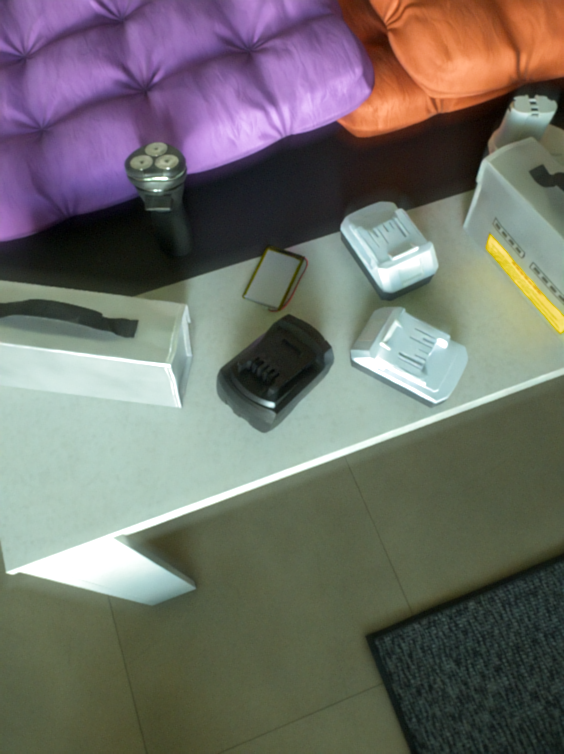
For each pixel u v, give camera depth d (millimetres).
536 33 722
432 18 717
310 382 639
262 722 1206
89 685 1234
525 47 724
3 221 722
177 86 720
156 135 716
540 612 1277
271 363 625
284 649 1259
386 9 768
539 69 739
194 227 775
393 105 782
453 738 1186
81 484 642
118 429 666
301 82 703
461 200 790
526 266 687
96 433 664
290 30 730
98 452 656
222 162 727
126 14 812
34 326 582
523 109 699
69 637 1270
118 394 657
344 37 713
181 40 747
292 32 726
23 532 622
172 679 1238
